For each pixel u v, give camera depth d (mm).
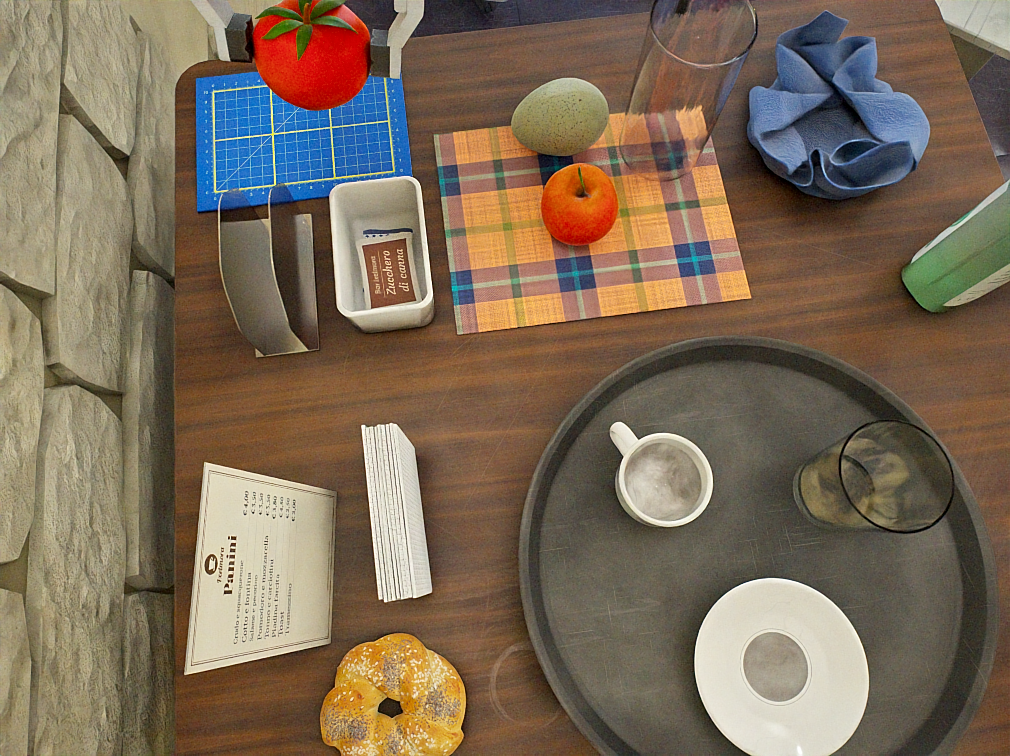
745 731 444
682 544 489
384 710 463
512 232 559
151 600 572
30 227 469
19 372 444
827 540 490
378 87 597
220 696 465
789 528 492
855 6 625
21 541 424
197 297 545
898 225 564
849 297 546
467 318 539
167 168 700
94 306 534
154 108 691
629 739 454
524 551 471
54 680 436
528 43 613
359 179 572
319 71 327
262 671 469
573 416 498
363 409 520
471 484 505
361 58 338
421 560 448
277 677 468
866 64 568
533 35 616
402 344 535
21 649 406
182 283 549
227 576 372
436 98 597
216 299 545
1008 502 501
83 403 511
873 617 475
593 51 611
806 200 570
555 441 492
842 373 510
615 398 517
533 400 522
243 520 390
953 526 490
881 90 563
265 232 557
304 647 441
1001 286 549
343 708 436
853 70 574
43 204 489
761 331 538
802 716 451
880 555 487
